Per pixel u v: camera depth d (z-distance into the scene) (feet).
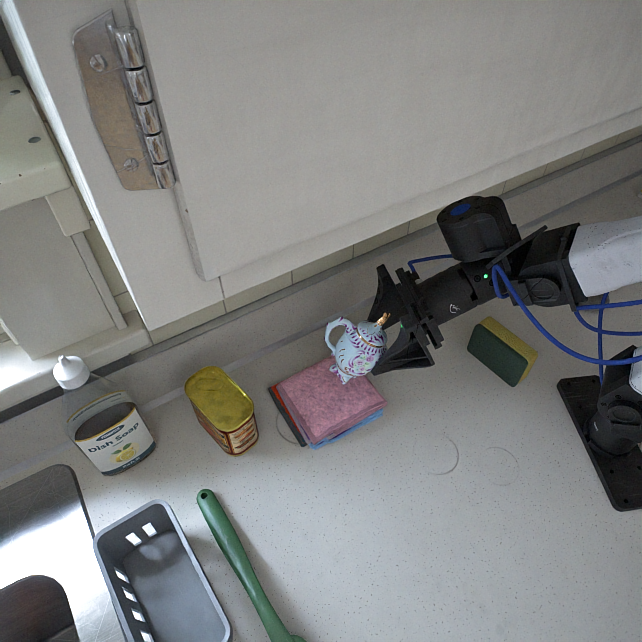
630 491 2.045
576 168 3.079
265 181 0.618
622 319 2.709
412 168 0.749
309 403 2.277
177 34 0.450
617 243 1.512
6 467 2.125
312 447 2.221
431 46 0.614
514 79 0.737
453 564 1.906
